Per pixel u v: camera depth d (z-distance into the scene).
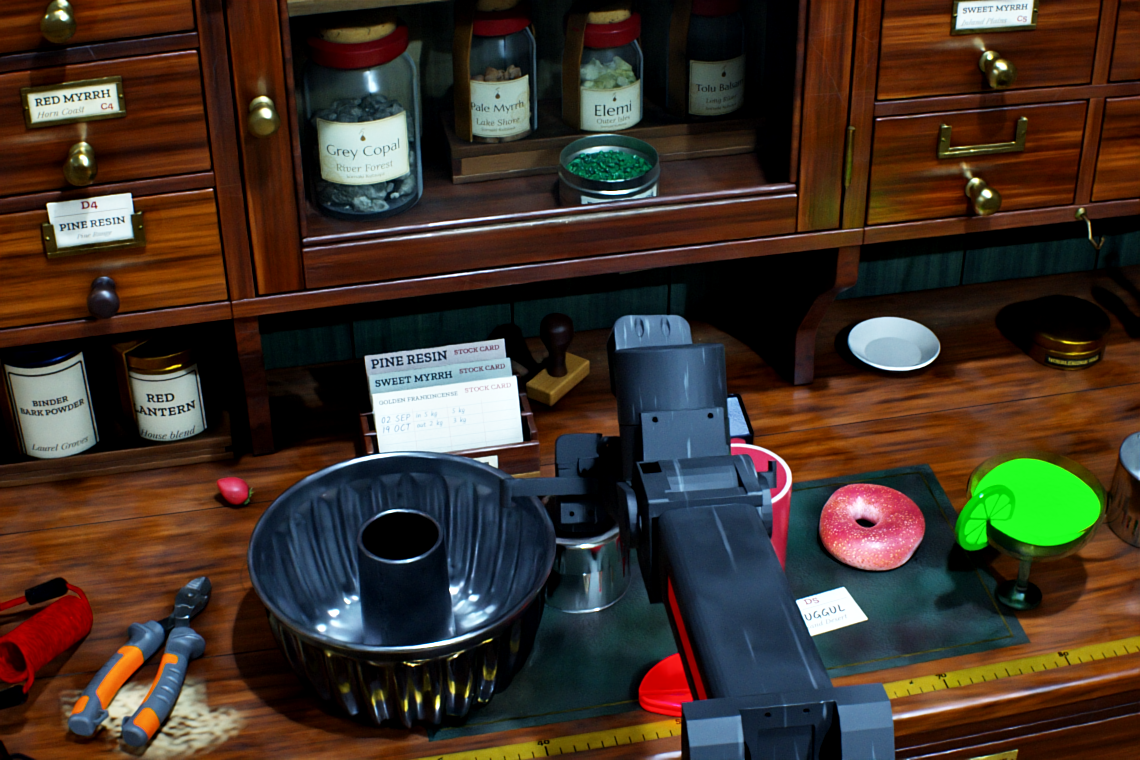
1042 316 1.688
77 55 1.236
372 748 1.294
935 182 1.449
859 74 1.378
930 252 1.761
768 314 1.702
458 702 1.286
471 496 1.402
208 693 1.338
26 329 1.351
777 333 1.680
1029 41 1.392
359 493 1.397
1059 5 1.378
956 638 1.383
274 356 1.672
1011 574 1.442
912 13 1.357
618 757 1.287
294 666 1.293
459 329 1.698
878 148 1.420
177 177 1.307
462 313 1.688
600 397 1.642
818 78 1.373
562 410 1.626
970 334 1.722
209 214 1.330
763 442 1.587
